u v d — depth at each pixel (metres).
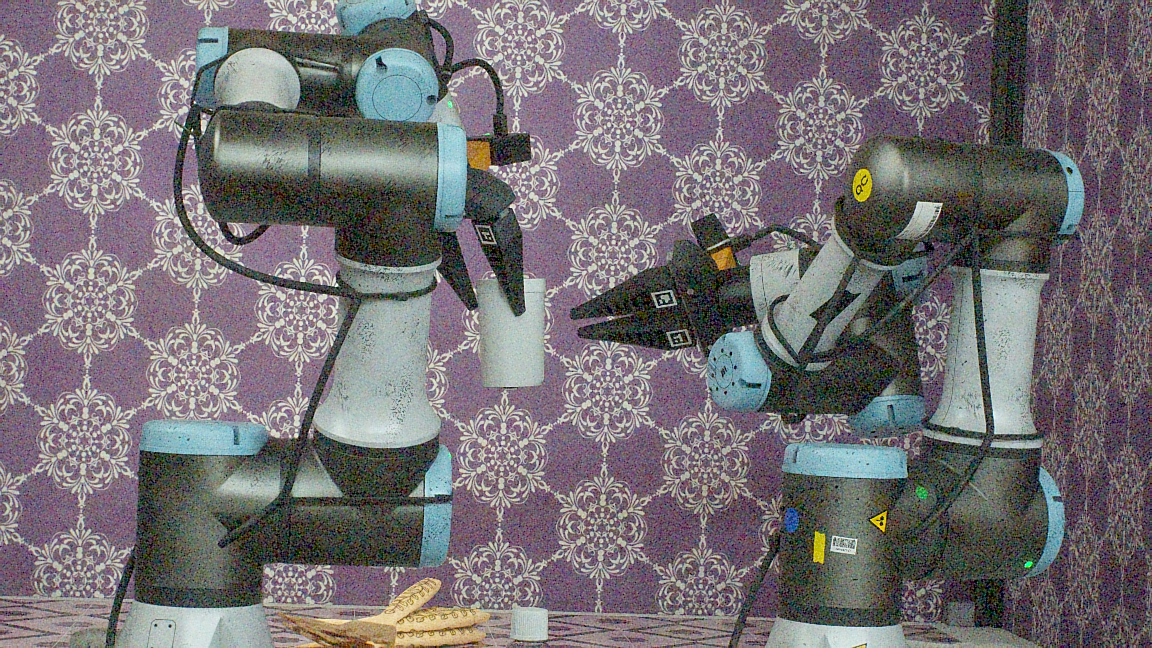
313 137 1.506
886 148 1.613
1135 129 2.117
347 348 1.560
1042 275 1.666
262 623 1.593
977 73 2.501
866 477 1.603
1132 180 2.119
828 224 2.486
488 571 2.453
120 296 2.414
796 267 1.841
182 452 1.559
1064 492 2.281
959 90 2.499
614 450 2.465
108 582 2.414
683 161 2.471
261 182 1.496
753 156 2.478
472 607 2.451
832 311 1.650
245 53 1.667
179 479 1.560
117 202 2.413
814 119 2.484
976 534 1.650
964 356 1.673
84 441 2.411
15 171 2.403
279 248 2.429
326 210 1.512
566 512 2.460
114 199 2.413
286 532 1.573
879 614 1.611
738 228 2.477
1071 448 2.265
